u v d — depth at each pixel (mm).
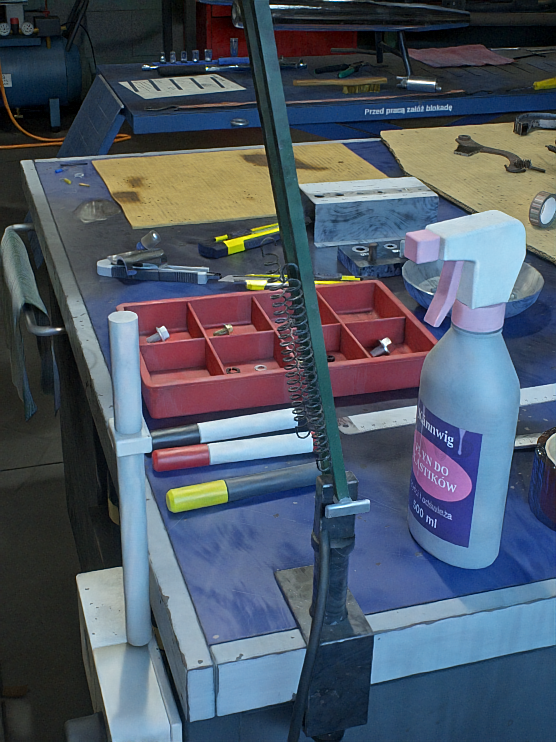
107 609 783
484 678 839
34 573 1862
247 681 666
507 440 693
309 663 626
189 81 3000
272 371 923
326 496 639
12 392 2443
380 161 1628
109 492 1242
